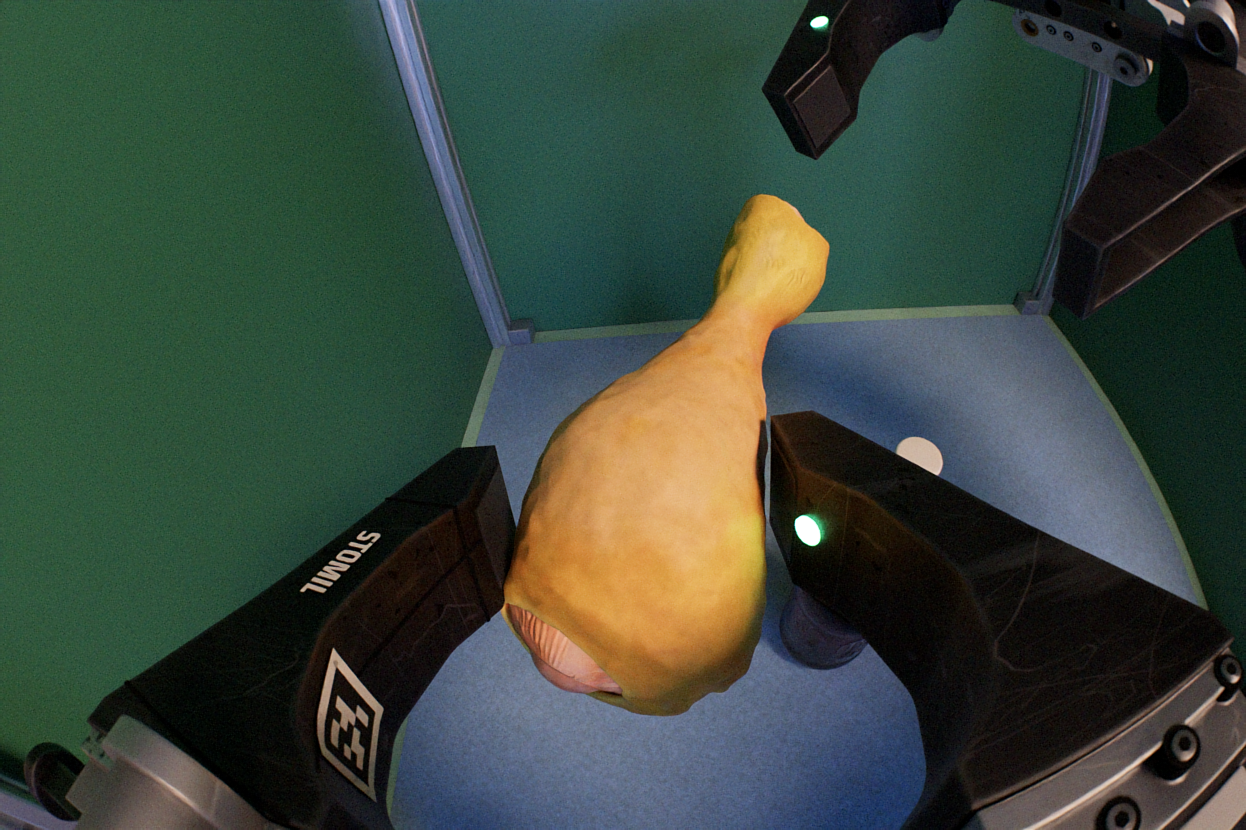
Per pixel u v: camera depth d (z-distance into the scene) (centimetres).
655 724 34.0
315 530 32.3
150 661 16.2
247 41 23.8
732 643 7.6
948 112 45.0
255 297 27.9
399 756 33.7
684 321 69.6
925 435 48.8
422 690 7.1
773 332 64.7
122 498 17.0
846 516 7.0
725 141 51.9
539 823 28.9
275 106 28.0
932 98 44.3
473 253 60.9
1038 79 38.8
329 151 35.0
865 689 32.4
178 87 19.2
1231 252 21.6
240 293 26.5
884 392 54.2
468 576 8.3
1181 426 31.7
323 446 34.4
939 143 47.9
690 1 41.3
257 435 27.6
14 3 6.3
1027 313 59.3
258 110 26.4
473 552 8.3
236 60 23.3
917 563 5.6
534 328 72.2
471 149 54.2
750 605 7.9
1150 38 5.3
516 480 53.8
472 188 57.8
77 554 13.7
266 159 27.9
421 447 49.6
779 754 30.4
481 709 36.4
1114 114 34.9
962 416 49.5
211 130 22.5
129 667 14.8
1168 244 5.8
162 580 18.5
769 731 31.9
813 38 11.2
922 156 49.4
